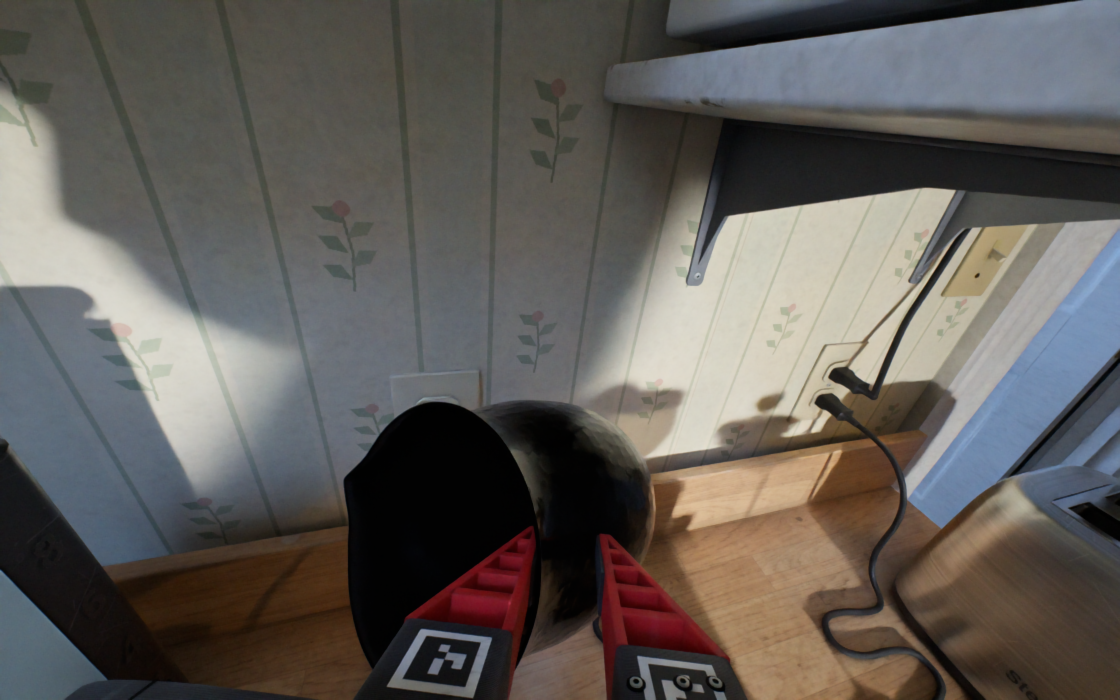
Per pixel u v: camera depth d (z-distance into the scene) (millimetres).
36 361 246
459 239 281
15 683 149
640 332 369
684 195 313
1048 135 90
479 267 295
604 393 395
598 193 293
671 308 365
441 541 216
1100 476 379
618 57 253
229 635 354
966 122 87
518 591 104
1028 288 477
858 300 432
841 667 386
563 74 249
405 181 254
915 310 435
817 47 116
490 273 300
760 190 277
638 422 430
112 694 58
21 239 216
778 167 262
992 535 358
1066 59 71
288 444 324
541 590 126
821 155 233
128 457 292
